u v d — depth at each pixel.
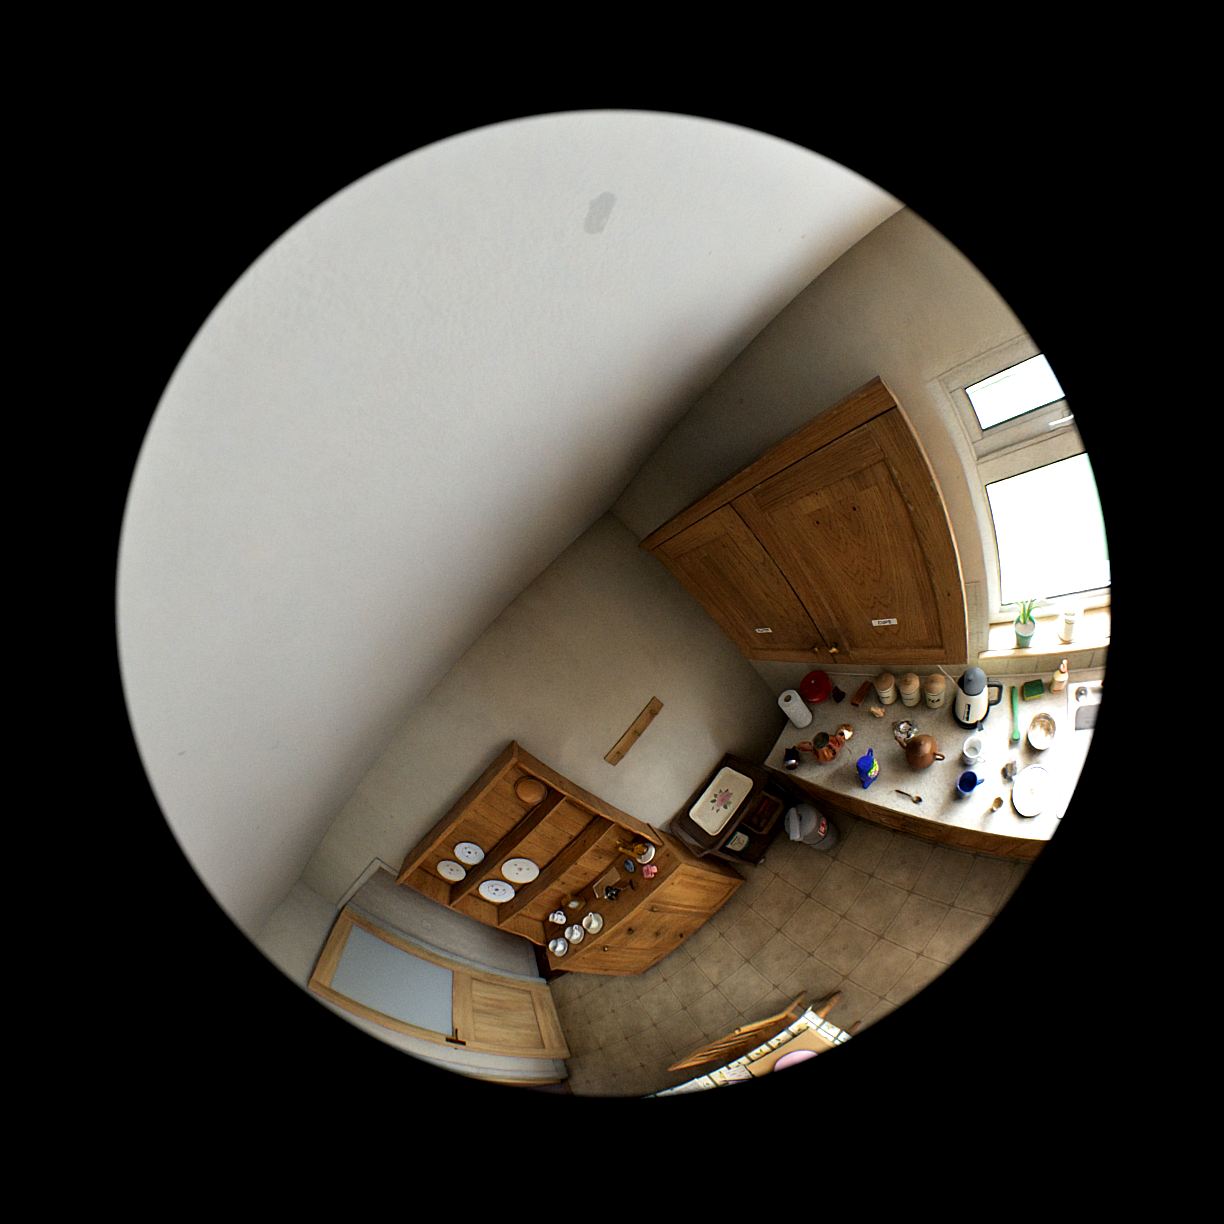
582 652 1.484
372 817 0.924
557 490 0.527
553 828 1.255
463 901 0.895
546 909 1.119
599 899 1.091
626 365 0.269
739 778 1.419
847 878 0.731
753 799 1.220
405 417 0.118
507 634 1.364
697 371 0.469
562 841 1.256
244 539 0.059
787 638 0.885
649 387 0.388
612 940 0.850
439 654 0.773
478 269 0.061
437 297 0.063
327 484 0.100
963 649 0.329
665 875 1.028
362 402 0.083
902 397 0.308
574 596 1.505
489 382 0.151
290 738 0.184
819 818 0.932
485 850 1.100
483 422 0.188
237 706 0.082
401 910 0.993
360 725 0.459
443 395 0.129
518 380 0.173
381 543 0.192
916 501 0.292
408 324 0.066
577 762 1.394
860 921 0.432
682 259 0.118
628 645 1.576
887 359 0.270
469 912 0.837
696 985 0.605
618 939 0.862
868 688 0.975
